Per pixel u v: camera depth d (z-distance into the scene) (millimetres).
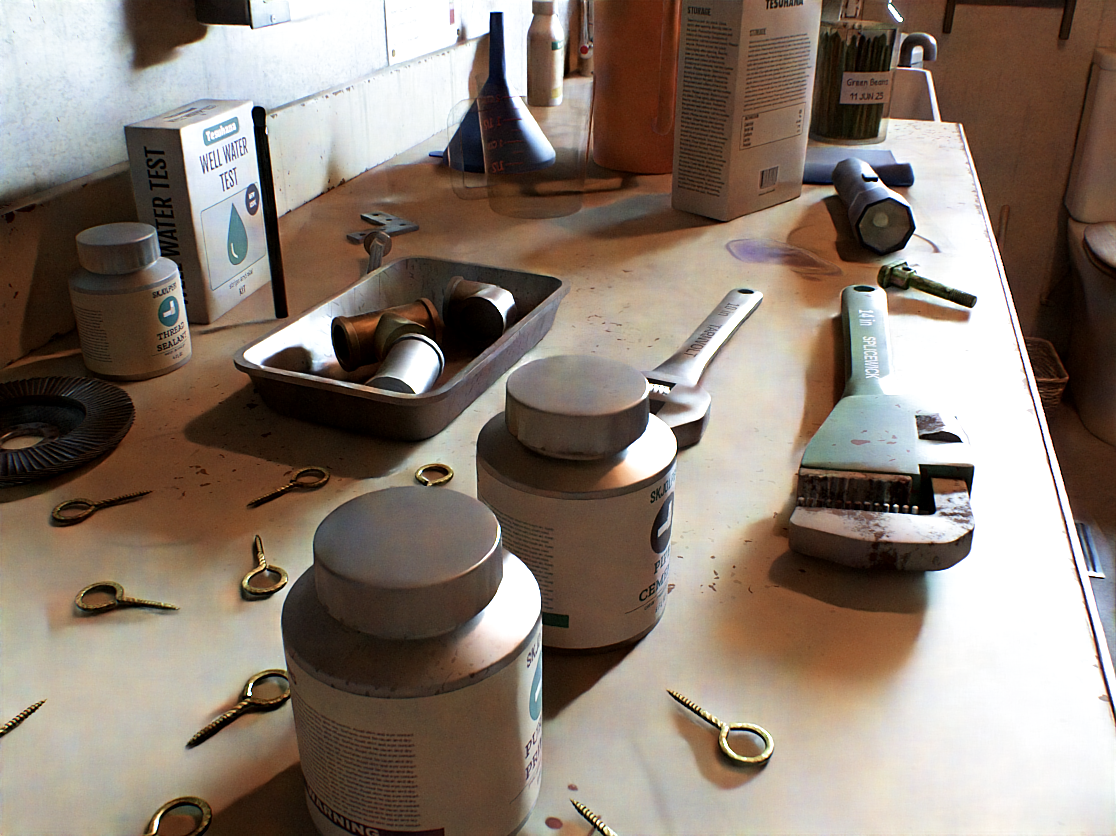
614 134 1047
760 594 430
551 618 387
